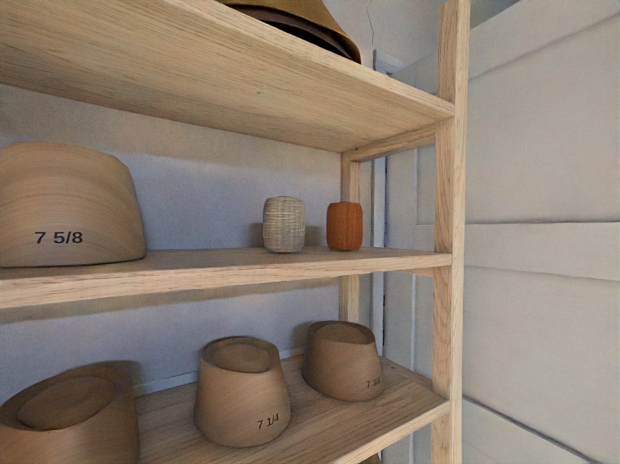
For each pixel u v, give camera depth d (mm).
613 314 538
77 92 491
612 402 542
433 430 605
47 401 381
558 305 599
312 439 462
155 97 501
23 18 328
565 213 590
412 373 681
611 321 540
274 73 419
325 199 825
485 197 713
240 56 380
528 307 640
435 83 808
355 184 829
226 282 330
